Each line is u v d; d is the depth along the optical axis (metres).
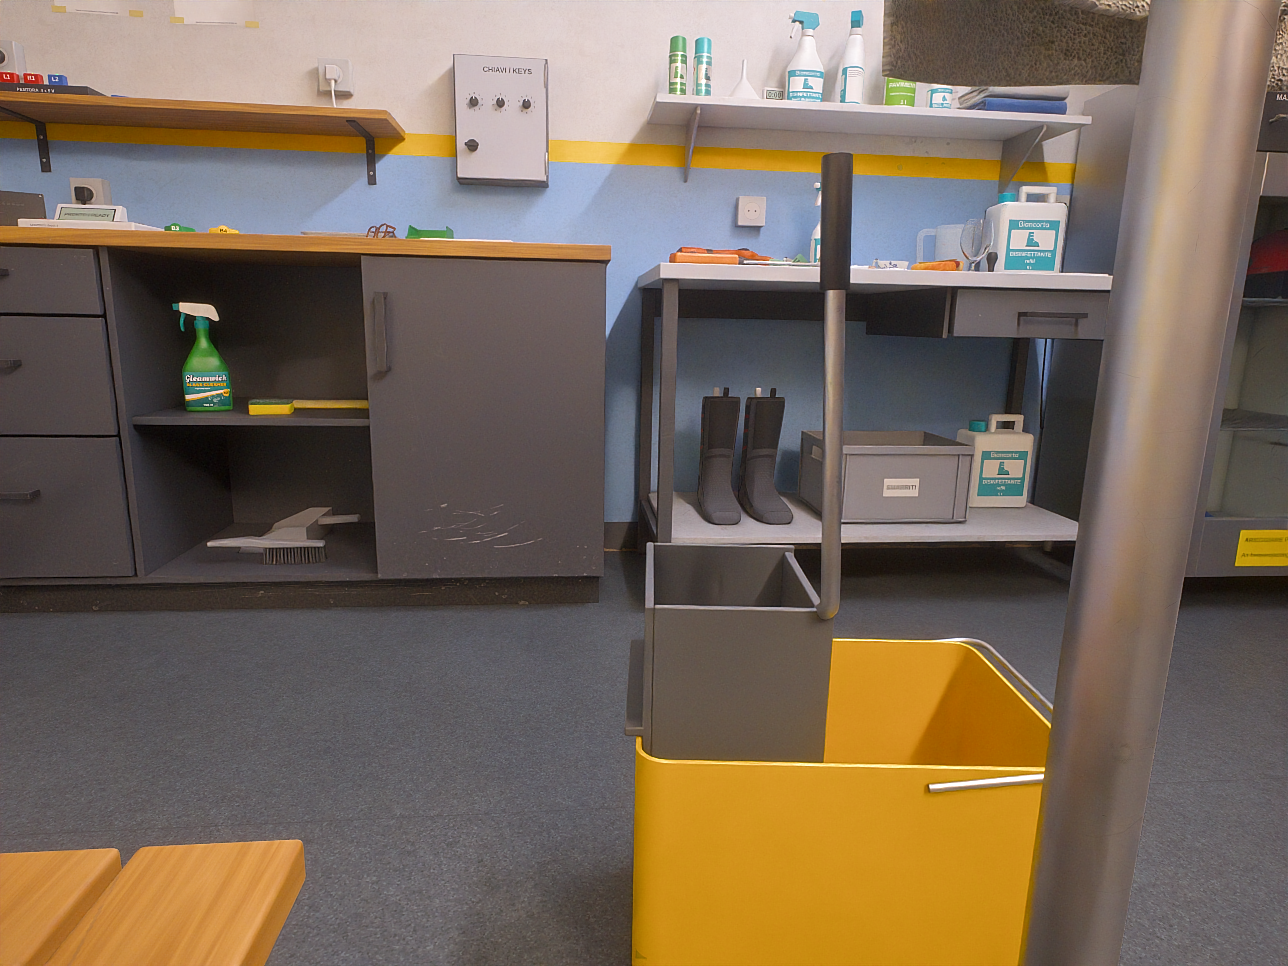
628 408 2.417
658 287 2.239
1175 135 0.217
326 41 2.124
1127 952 0.929
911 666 1.017
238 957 0.355
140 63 2.089
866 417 2.503
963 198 2.391
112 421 1.761
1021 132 2.255
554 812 1.170
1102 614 0.247
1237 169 0.214
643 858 0.750
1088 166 2.319
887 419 2.511
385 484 1.852
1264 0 0.206
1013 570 2.392
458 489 1.873
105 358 1.733
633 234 2.312
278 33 2.108
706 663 0.743
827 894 0.748
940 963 0.764
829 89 2.285
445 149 2.211
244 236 1.699
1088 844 0.259
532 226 2.277
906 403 2.507
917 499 2.101
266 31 2.104
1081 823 0.260
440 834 1.115
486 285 1.783
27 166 2.111
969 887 0.746
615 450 2.440
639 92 2.233
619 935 0.938
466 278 1.775
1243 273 1.875
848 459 2.051
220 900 0.388
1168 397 0.228
